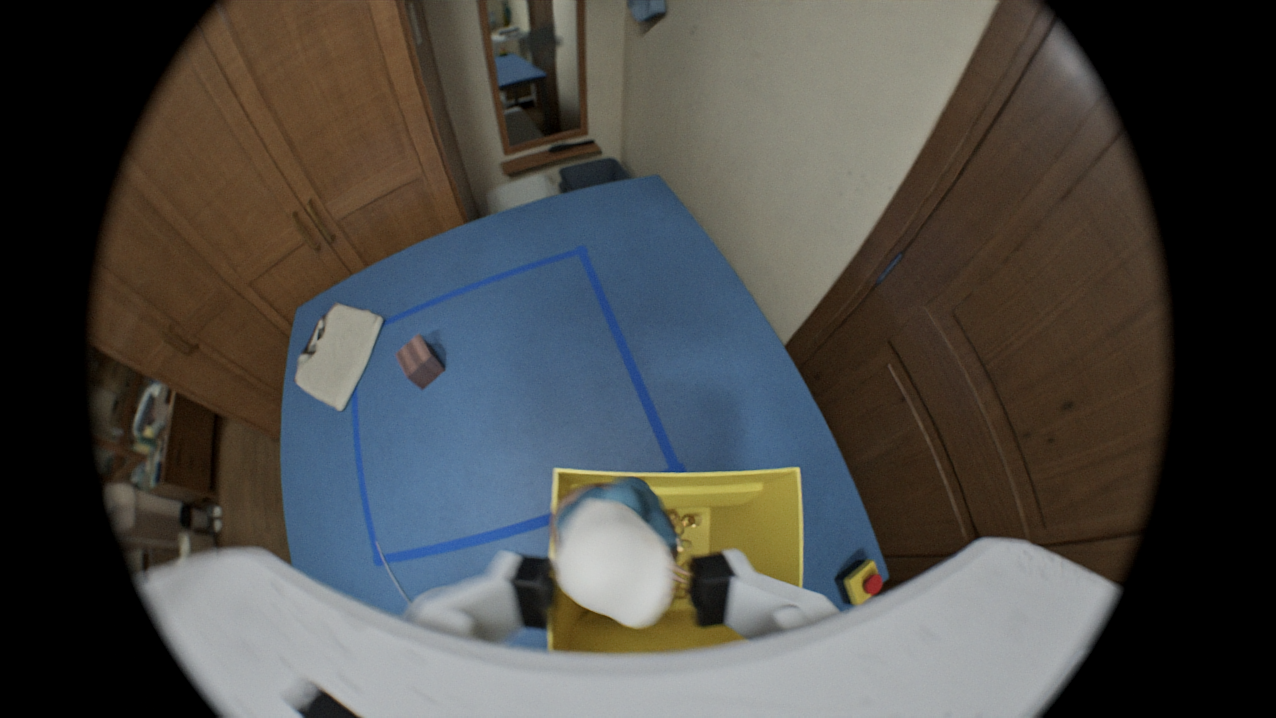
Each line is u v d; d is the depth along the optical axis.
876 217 0.523
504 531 0.495
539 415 0.595
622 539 0.062
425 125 0.603
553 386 0.621
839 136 0.506
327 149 0.482
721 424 0.600
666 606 0.446
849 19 0.300
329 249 0.706
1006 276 0.285
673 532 0.102
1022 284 0.257
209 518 0.817
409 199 0.766
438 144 0.687
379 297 0.705
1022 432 0.292
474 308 0.694
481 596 0.059
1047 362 0.232
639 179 0.927
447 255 0.768
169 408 0.688
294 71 0.266
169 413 0.674
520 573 0.072
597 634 0.300
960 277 0.387
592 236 0.801
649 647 0.273
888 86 0.333
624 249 0.784
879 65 0.319
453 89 0.915
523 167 1.325
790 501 0.274
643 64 0.998
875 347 0.654
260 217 0.463
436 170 0.735
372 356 0.629
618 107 1.333
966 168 0.282
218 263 0.423
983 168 0.251
